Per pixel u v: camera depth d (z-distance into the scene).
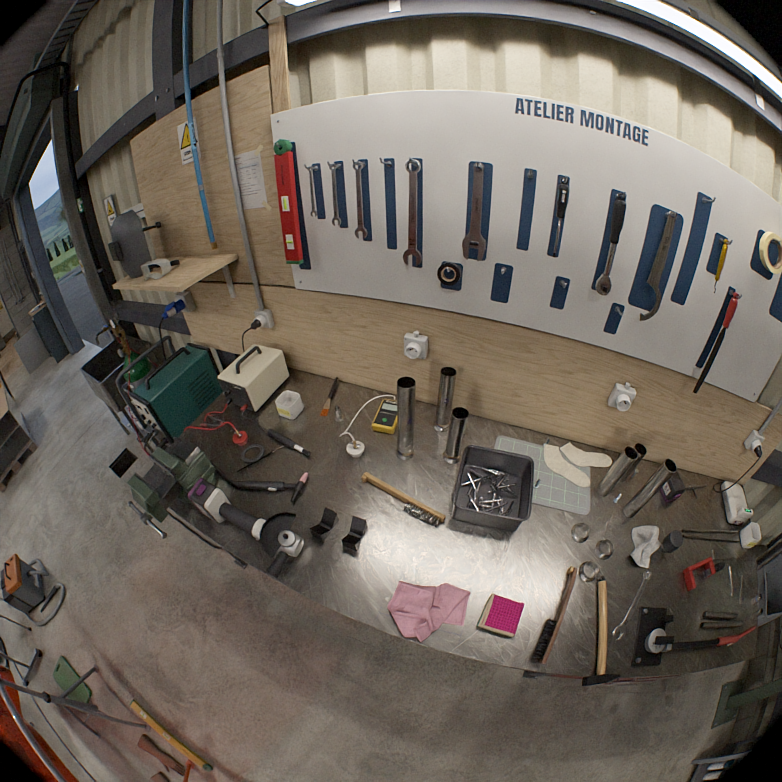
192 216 1.066
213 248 1.076
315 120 0.665
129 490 1.911
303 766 0.726
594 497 0.862
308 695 1.047
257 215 0.966
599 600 0.606
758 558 0.596
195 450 0.911
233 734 0.815
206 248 1.155
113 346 2.062
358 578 0.751
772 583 0.622
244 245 1.042
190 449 0.908
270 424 1.174
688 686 0.614
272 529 0.767
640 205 0.495
